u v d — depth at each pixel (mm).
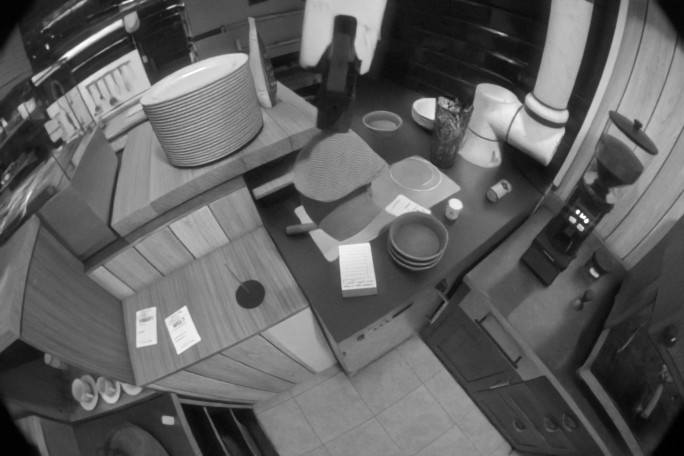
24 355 351
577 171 751
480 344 912
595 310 623
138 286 643
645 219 518
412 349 1451
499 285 740
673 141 321
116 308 579
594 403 427
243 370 754
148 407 535
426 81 1244
